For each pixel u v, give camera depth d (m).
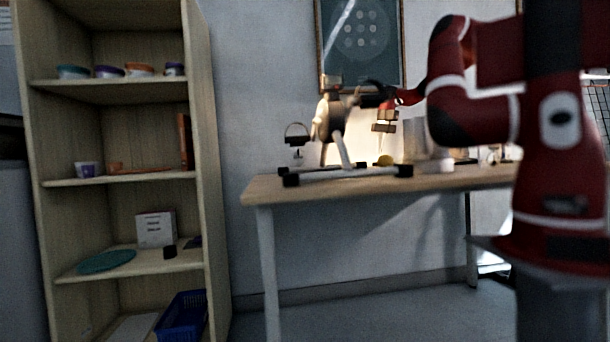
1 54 1.046
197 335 0.891
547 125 0.469
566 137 0.450
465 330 1.000
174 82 0.828
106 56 1.072
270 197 0.578
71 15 0.942
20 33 0.749
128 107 1.092
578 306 0.453
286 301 1.236
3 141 0.775
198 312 1.086
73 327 0.863
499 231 1.379
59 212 0.840
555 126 0.460
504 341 0.932
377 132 1.196
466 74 1.311
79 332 0.887
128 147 1.100
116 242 1.112
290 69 1.197
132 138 1.100
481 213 1.360
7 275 0.700
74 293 0.878
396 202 1.296
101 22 1.001
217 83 1.159
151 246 1.038
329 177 0.687
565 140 0.450
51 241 0.802
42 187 0.784
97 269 0.828
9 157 0.790
